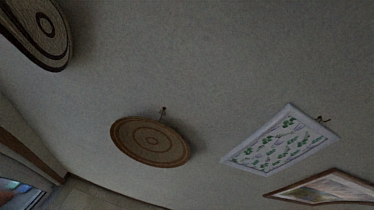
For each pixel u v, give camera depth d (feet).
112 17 0.739
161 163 1.744
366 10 0.499
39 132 2.323
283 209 3.030
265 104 0.980
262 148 1.302
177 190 2.816
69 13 0.737
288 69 0.765
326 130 0.940
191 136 1.403
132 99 1.191
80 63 1.012
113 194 4.577
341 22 0.532
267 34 0.664
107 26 0.782
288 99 0.907
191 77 0.947
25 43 0.833
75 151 2.481
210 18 0.674
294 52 0.687
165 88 1.050
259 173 1.630
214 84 0.951
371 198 1.739
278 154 1.330
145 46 0.846
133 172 2.519
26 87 1.377
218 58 0.820
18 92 1.491
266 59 0.760
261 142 1.241
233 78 0.892
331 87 0.759
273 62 0.761
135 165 2.240
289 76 0.793
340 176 1.417
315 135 1.046
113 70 1.013
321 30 0.571
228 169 1.770
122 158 2.146
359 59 0.616
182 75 0.948
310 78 0.762
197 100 1.075
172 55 0.860
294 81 0.806
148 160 1.769
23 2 0.688
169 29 0.751
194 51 0.818
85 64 1.012
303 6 0.526
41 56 0.910
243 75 0.863
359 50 0.590
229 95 0.989
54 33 0.817
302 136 1.086
